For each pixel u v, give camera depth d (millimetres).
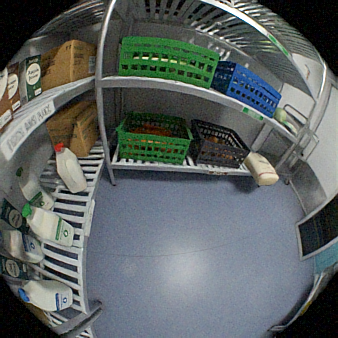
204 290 430
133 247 554
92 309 190
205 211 779
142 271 475
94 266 426
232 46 432
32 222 174
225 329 194
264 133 1082
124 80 318
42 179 441
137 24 309
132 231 612
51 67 186
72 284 207
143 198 765
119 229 602
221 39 376
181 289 431
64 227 288
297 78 255
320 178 682
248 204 878
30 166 387
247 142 1189
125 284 407
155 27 349
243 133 1091
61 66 212
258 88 360
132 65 321
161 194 810
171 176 931
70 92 209
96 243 514
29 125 102
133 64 300
